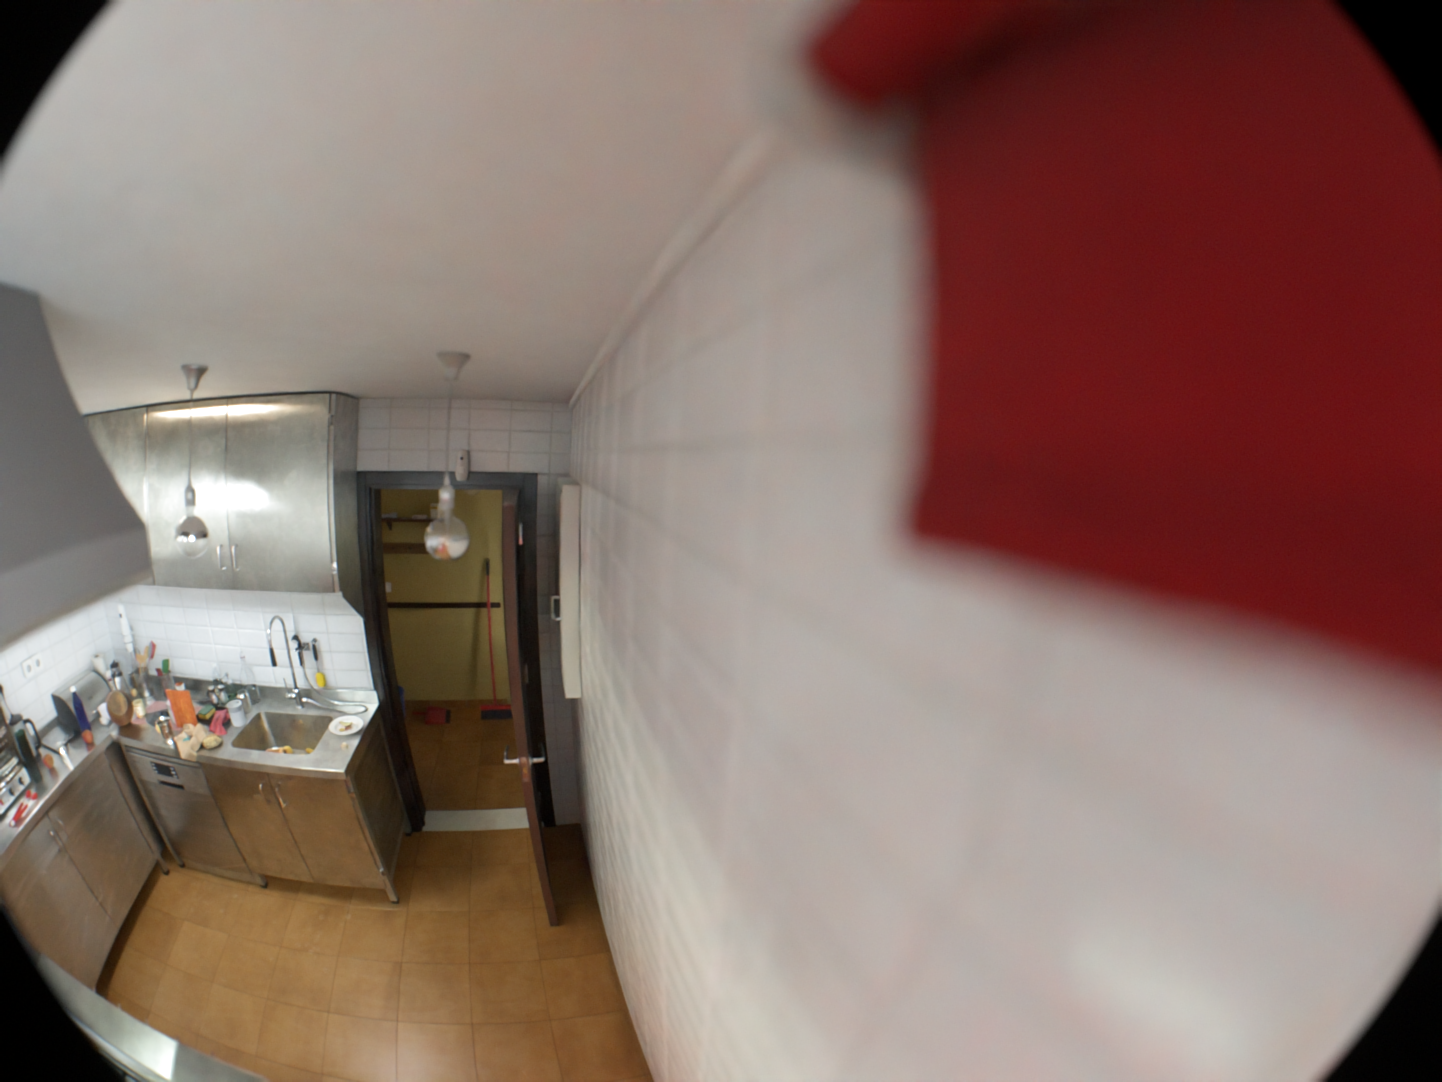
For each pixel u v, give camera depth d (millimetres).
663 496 558
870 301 153
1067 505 93
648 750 651
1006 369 111
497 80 209
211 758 1152
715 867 407
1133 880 83
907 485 144
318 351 886
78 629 921
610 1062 1067
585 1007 1320
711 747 407
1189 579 64
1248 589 52
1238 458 57
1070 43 63
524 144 292
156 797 991
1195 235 56
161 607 1406
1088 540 87
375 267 492
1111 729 103
